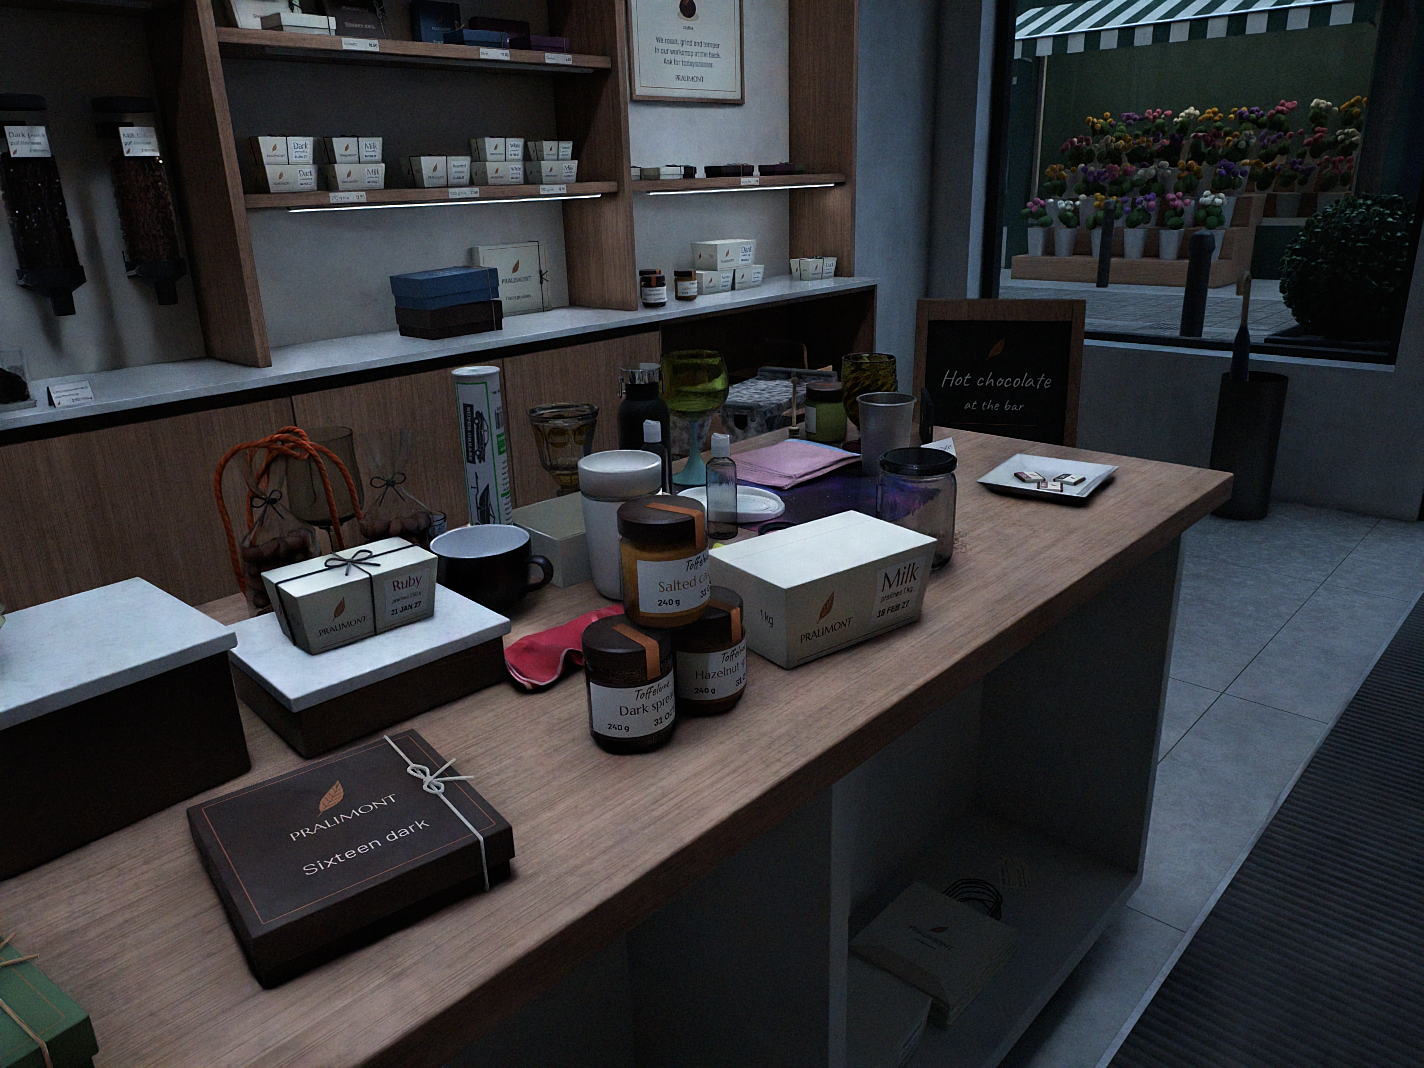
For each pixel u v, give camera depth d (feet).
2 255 6.770
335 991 1.879
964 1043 4.437
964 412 9.806
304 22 7.145
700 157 11.226
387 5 8.324
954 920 4.969
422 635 2.881
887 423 4.788
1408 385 11.404
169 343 7.635
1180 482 4.690
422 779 2.303
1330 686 8.151
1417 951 5.419
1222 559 10.802
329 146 7.708
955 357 9.777
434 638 2.860
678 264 11.311
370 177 7.919
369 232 8.606
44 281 6.556
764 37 11.574
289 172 7.430
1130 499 4.476
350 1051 1.748
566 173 9.225
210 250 7.291
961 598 3.504
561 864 2.208
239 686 2.926
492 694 2.949
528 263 9.647
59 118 6.847
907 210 14.439
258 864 2.031
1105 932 5.623
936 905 5.074
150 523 6.599
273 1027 1.803
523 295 9.680
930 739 5.483
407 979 1.902
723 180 10.362
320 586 2.746
